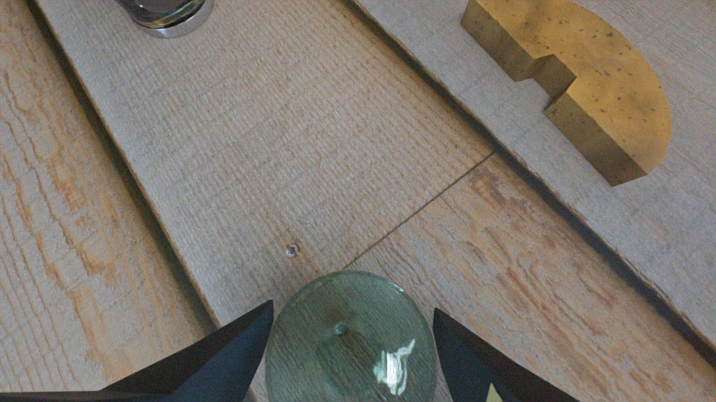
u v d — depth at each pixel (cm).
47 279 17.9
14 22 23.8
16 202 19.4
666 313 15.0
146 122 20.3
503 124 18.3
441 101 19.1
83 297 17.4
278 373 15.5
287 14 21.9
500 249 16.4
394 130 18.8
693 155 17.0
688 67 18.4
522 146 17.9
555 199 16.9
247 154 19.1
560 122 17.6
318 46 21.0
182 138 19.8
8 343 17.0
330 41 21.0
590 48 16.8
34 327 17.1
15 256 18.4
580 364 14.7
